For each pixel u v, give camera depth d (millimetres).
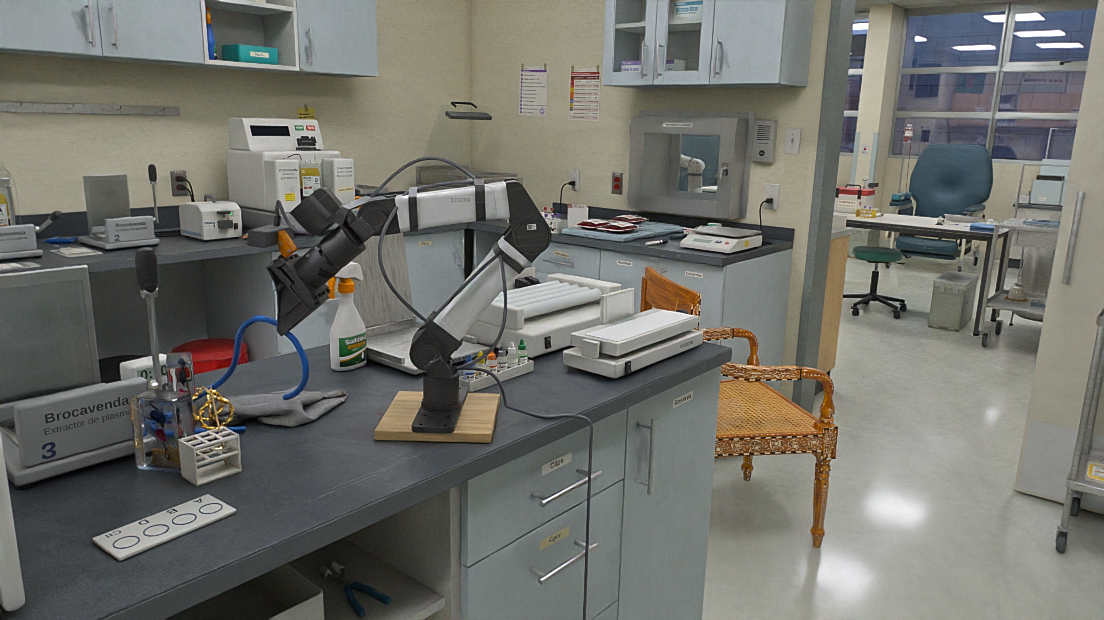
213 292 3613
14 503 1033
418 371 1574
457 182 1285
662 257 3298
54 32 2841
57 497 1052
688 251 3260
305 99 3971
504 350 1582
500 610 1362
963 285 5578
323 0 3650
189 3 3188
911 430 3763
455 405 1329
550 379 1589
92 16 2890
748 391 2952
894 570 2558
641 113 4062
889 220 5934
